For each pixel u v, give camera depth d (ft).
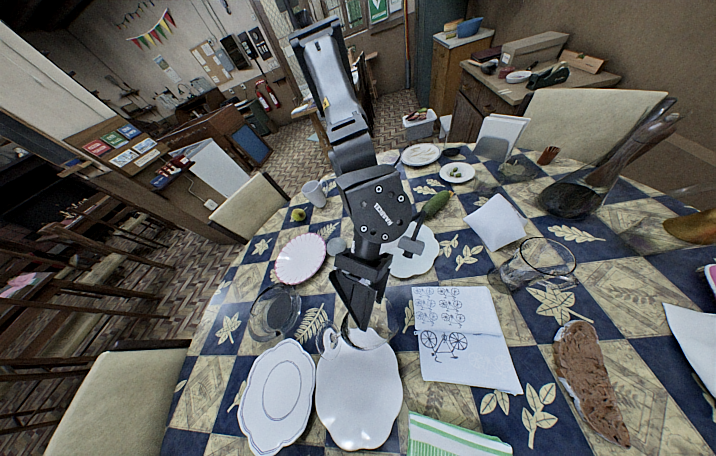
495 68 3.014
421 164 2.194
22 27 7.826
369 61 10.677
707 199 1.533
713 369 0.707
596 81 2.136
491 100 3.085
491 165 1.937
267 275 1.835
